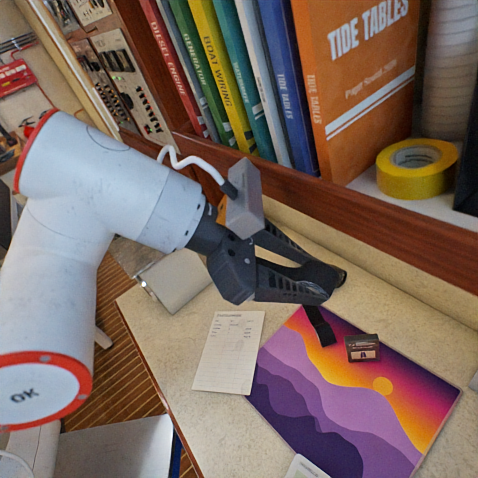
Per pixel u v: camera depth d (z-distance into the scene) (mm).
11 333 195
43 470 522
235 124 405
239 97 378
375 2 254
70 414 1624
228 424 597
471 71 283
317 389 589
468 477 450
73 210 256
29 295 223
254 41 289
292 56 275
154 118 990
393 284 701
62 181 243
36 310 214
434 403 517
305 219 844
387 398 543
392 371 571
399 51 294
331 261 807
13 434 513
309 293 348
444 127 324
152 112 971
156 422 679
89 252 286
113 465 643
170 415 645
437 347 580
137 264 735
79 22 1035
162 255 736
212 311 811
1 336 193
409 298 667
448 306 602
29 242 268
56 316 217
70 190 247
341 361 612
